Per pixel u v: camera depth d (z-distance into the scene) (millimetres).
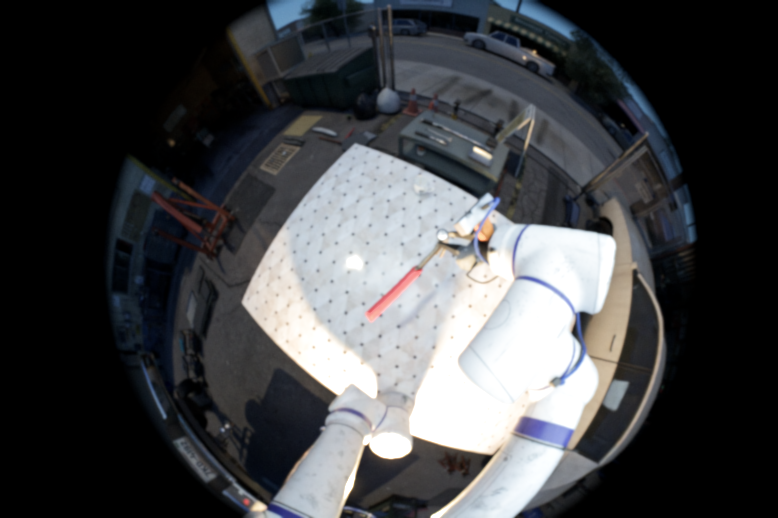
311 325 777
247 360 1473
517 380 127
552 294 140
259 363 1474
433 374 725
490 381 137
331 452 238
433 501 945
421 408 687
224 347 1490
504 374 133
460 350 745
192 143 2782
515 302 167
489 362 148
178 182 710
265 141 2208
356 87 1905
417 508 831
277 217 1830
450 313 782
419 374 727
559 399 118
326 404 1401
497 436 617
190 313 1566
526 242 200
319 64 1421
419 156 1259
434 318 779
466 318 775
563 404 109
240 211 1887
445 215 878
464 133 1067
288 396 1403
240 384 1389
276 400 1380
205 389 1266
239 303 1619
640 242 785
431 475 1140
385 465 1204
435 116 1113
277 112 2462
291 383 1441
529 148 2050
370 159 964
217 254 1763
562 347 128
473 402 683
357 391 528
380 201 900
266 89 1898
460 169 1231
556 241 160
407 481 1117
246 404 1323
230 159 2216
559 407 110
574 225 1622
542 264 163
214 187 2075
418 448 1272
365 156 971
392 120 2132
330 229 873
